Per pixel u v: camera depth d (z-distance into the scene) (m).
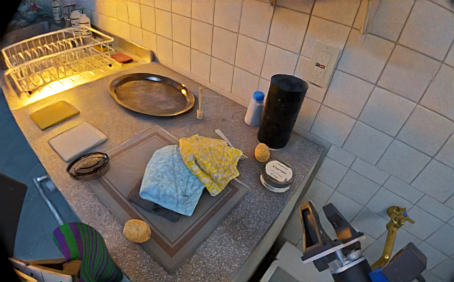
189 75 0.967
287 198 0.545
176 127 0.694
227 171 0.551
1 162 1.501
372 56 0.522
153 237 0.426
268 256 1.262
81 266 0.225
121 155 0.574
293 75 0.677
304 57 0.630
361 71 0.555
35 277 0.141
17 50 1.125
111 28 1.164
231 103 0.847
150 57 1.039
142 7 0.935
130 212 0.458
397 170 0.610
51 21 1.469
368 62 0.534
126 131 0.649
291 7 0.583
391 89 0.530
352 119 0.628
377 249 0.779
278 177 0.539
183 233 0.442
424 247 0.654
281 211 0.541
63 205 1.360
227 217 0.485
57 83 0.833
